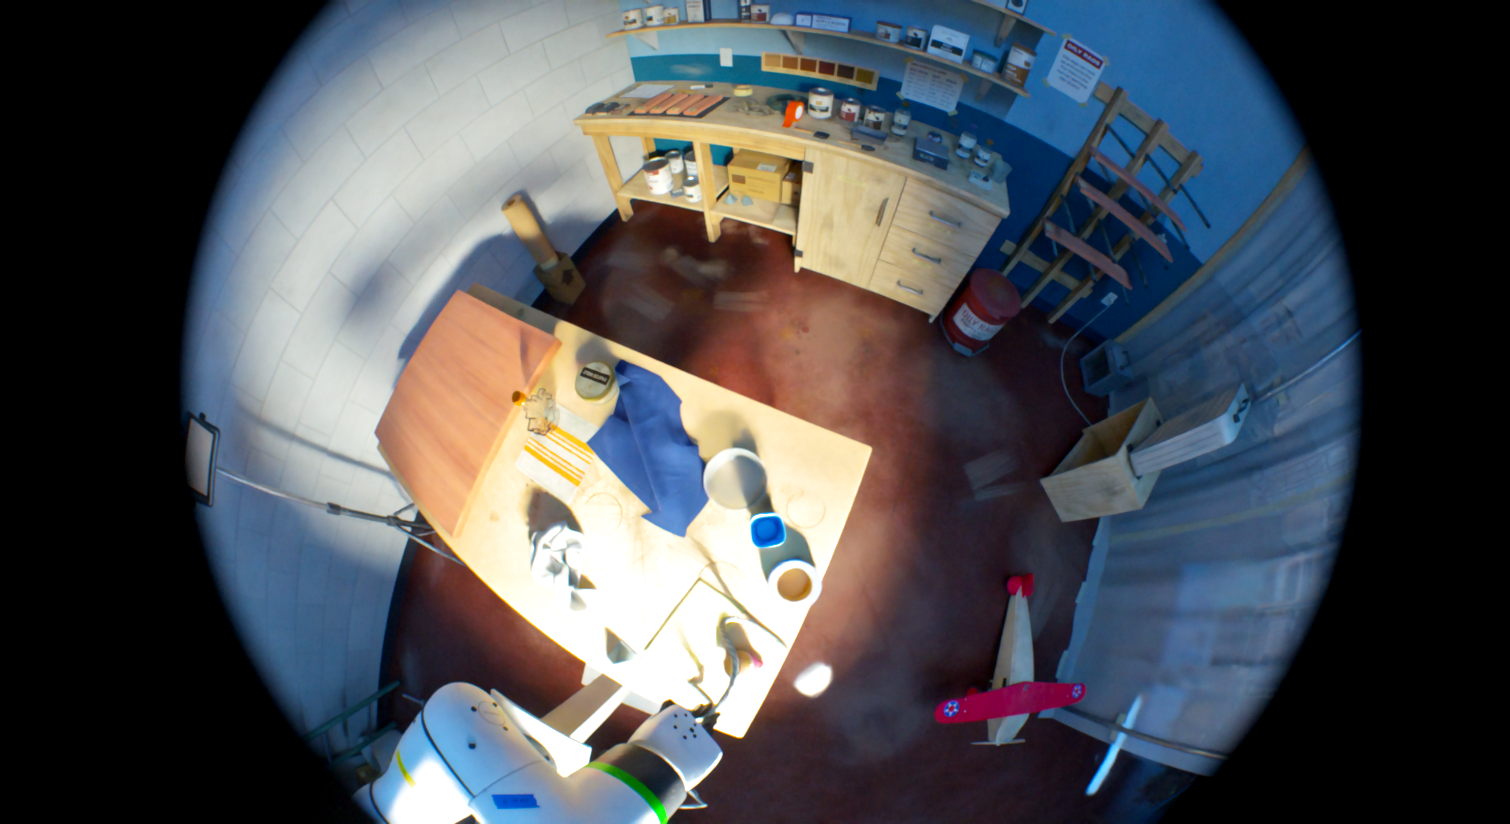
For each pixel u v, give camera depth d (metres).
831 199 1.425
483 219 1.221
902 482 1.521
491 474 0.721
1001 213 1.085
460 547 0.633
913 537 1.417
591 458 0.752
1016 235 1.632
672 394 0.820
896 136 1.244
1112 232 1.220
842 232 1.574
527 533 0.670
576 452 0.756
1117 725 0.501
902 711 1.066
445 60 0.553
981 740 0.936
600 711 0.698
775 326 1.844
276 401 0.389
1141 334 1.567
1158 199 0.784
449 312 0.837
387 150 0.575
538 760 0.134
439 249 1.054
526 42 0.824
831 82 1.331
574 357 0.861
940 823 0.682
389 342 0.945
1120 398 1.708
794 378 1.724
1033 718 0.943
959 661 1.156
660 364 0.855
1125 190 0.988
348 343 0.728
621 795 0.138
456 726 0.109
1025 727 0.925
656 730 0.258
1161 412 1.393
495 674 1.024
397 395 0.714
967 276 2.047
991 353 1.811
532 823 0.067
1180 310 1.211
